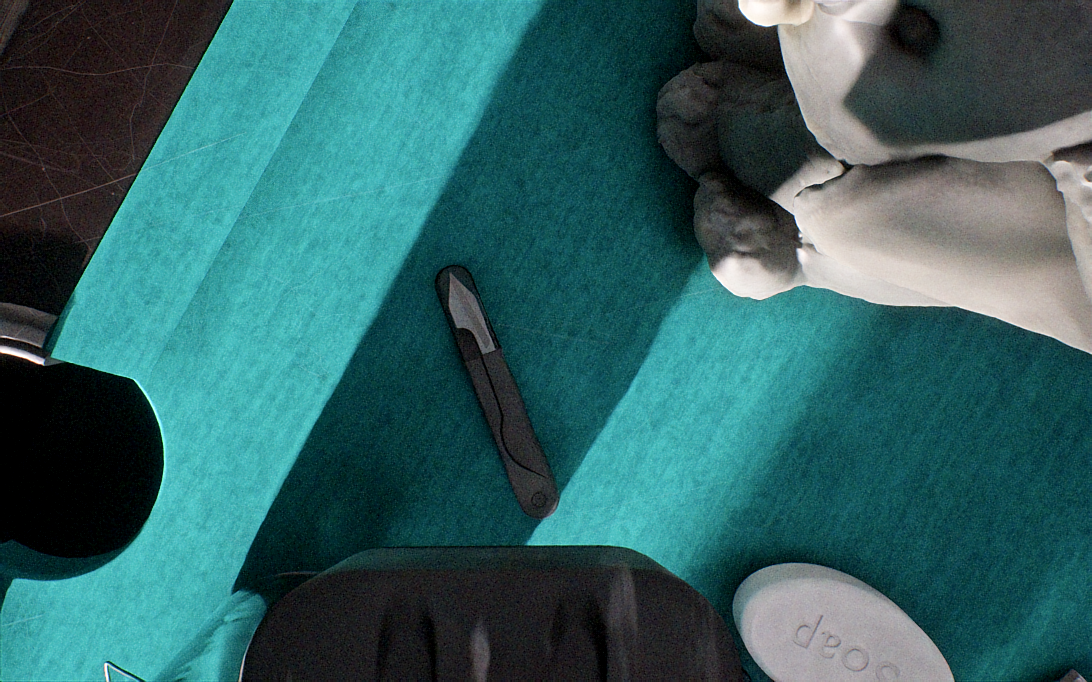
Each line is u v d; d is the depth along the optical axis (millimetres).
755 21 207
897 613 363
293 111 352
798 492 388
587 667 83
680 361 388
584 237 388
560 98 387
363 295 390
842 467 388
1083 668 387
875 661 363
